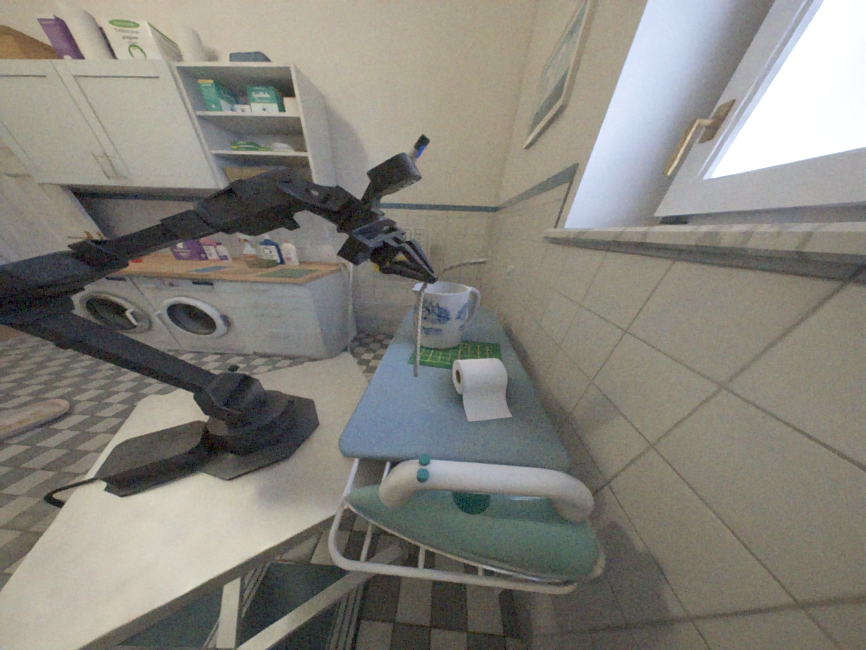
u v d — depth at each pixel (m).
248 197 0.245
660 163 0.540
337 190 0.253
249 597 0.665
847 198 0.288
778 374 0.202
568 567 0.218
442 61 1.267
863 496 0.157
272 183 0.246
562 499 0.214
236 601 0.586
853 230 0.156
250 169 1.398
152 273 1.427
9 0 1.259
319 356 1.846
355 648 0.593
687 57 0.446
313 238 1.873
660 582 0.281
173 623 0.617
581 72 0.628
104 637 0.233
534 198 0.871
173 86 1.176
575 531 0.227
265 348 1.761
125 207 1.845
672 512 0.276
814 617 0.171
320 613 0.588
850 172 0.288
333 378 0.638
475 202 1.645
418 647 0.598
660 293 0.321
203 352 1.901
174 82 1.168
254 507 0.342
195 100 1.248
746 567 0.209
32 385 1.459
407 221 1.745
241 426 0.397
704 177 0.467
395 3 1.166
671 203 0.522
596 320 0.448
